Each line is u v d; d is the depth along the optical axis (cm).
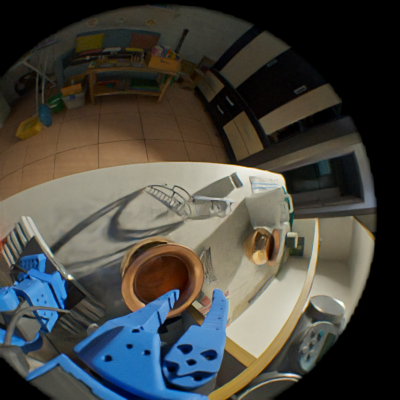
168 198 21.9
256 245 23.9
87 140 81.6
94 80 61.9
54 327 12.6
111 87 73.4
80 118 77.8
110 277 19.3
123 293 10.9
